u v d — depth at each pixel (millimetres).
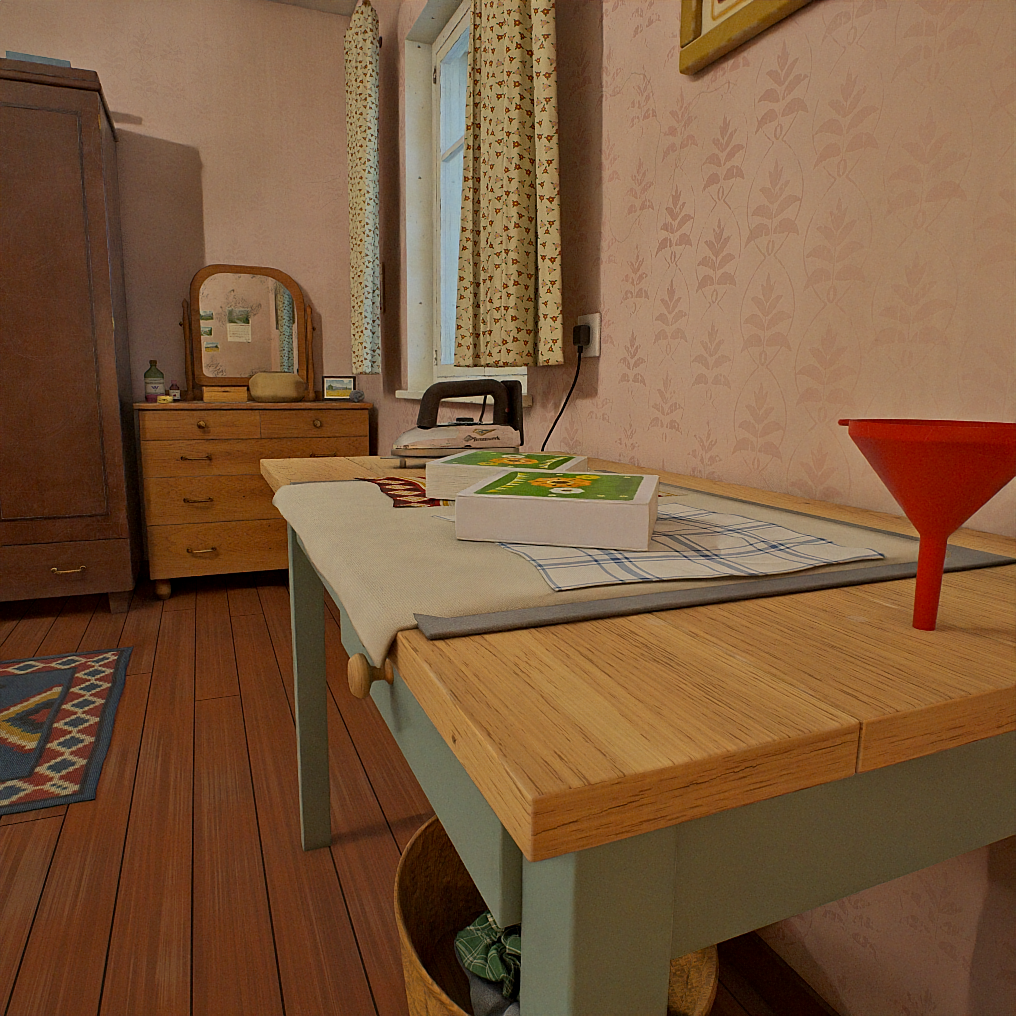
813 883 383
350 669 545
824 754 297
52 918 1209
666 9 1172
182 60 3110
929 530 406
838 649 386
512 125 1393
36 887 1283
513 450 1262
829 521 738
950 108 744
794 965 1020
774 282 988
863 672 355
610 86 1340
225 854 1387
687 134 1142
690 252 1152
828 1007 957
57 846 1400
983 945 758
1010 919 730
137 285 3179
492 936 1051
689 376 1172
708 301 1118
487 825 374
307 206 3400
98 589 2747
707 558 556
